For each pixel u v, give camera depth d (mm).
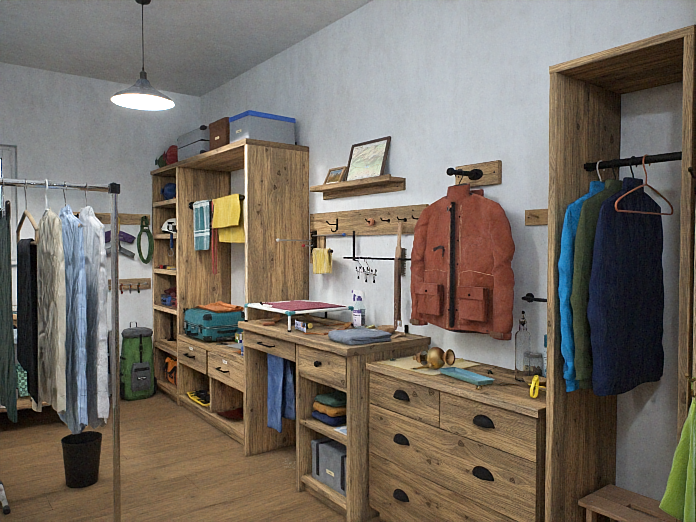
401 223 3033
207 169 4756
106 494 3008
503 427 2037
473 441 2152
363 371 2693
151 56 4284
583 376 1772
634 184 1832
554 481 1891
